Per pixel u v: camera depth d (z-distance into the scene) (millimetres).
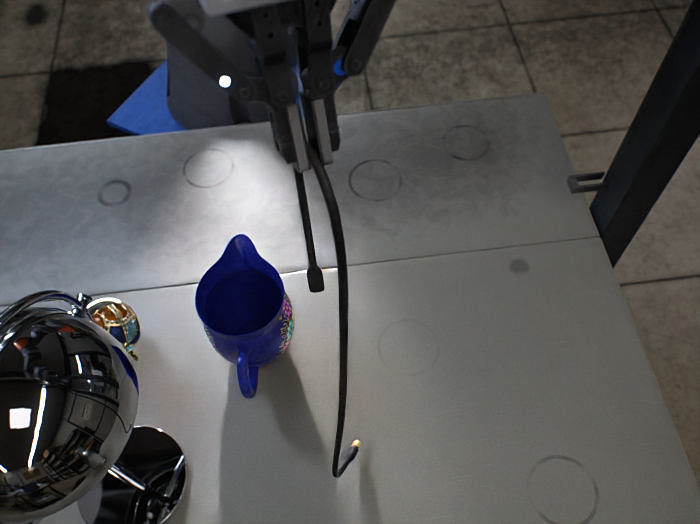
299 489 668
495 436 691
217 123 1069
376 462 680
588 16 2491
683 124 654
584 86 2289
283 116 321
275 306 755
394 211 853
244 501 663
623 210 782
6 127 2268
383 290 790
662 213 1987
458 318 767
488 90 2293
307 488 668
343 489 666
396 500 659
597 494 656
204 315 668
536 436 689
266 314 768
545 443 685
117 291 802
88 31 2533
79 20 2571
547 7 2525
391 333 759
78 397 423
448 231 833
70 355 433
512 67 2352
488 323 762
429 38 2450
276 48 294
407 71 2357
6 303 797
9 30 2551
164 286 804
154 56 2443
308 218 443
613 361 732
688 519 641
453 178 880
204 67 292
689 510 645
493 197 860
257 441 696
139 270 816
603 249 812
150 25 2541
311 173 892
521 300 777
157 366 746
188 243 836
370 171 891
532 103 950
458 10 2532
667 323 1790
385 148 912
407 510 653
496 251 815
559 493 658
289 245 829
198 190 882
